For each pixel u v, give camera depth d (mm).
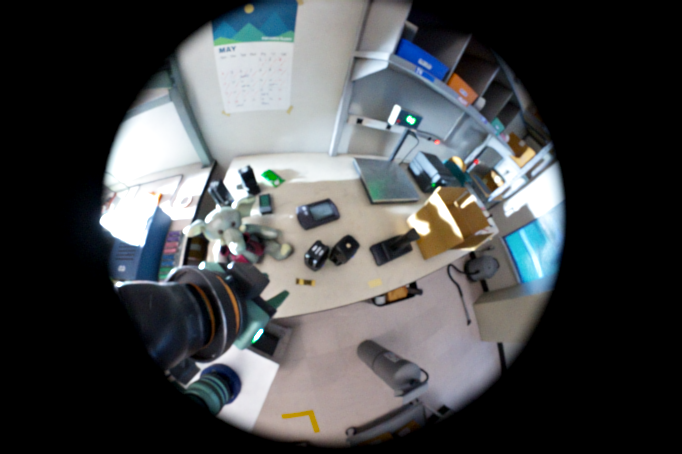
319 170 673
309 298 380
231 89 364
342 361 867
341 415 565
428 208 474
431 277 1423
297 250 451
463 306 1258
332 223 530
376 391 720
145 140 322
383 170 704
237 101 415
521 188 915
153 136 336
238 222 302
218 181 379
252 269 120
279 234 467
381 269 468
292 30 245
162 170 492
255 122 526
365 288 424
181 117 325
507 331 707
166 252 310
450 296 1318
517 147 604
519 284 884
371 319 1104
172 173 498
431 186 694
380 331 1049
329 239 494
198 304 54
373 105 570
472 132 742
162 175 476
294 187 588
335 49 332
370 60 278
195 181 504
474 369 772
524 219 908
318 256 324
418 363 881
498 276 1217
